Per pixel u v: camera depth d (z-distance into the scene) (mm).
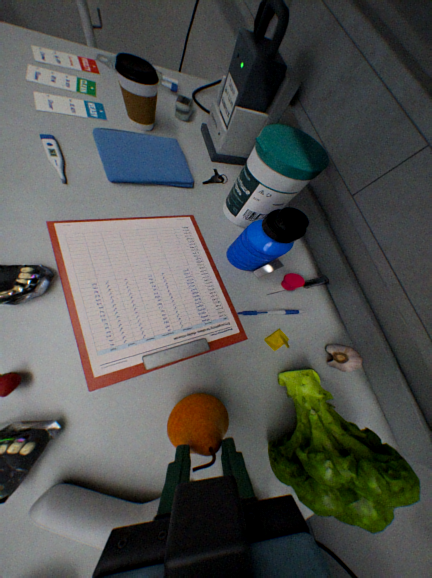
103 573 80
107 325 263
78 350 245
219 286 335
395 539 395
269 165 254
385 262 268
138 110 363
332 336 378
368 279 353
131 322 274
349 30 258
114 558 85
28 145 320
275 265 326
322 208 414
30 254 268
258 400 295
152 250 320
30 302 249
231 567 70
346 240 378
